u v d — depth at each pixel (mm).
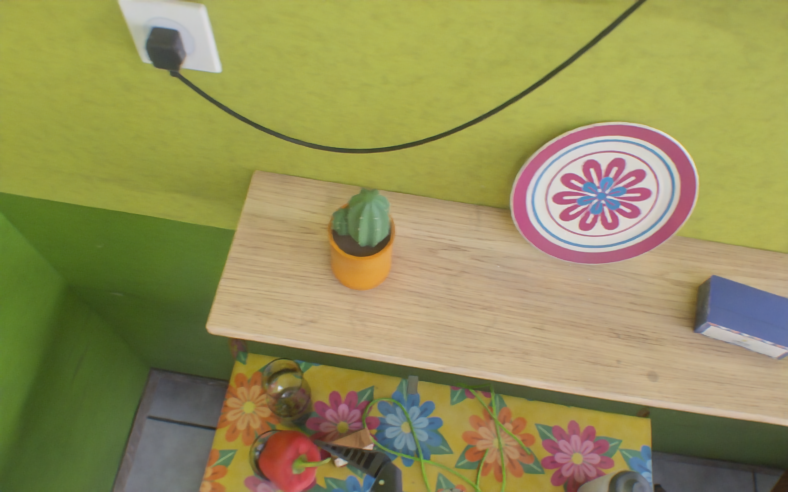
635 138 631
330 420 1125
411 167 742
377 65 603
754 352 712
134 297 1305
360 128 692
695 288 747
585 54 552
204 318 1355
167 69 602
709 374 697
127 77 676
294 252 744
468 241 763
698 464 1834
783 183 661
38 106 749
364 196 612
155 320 1422
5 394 1122
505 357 696
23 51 662
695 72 549
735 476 1836
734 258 769
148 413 1845
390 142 705
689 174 648
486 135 669
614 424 1146
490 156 700
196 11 565
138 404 1772
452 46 567
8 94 736
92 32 621
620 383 688
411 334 703
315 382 1156
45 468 1300
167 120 735
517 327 713
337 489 1071
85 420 1460
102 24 609
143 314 1397
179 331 1468
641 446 1129
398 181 772
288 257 741
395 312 714
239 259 736
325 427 1119
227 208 903
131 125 756
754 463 1766
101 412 1541
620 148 646
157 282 1207
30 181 923
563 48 550
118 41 628
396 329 705
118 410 1642
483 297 728
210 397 1876
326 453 1098
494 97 617
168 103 706
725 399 684
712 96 570
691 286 748
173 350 1624
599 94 592
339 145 725
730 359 707
